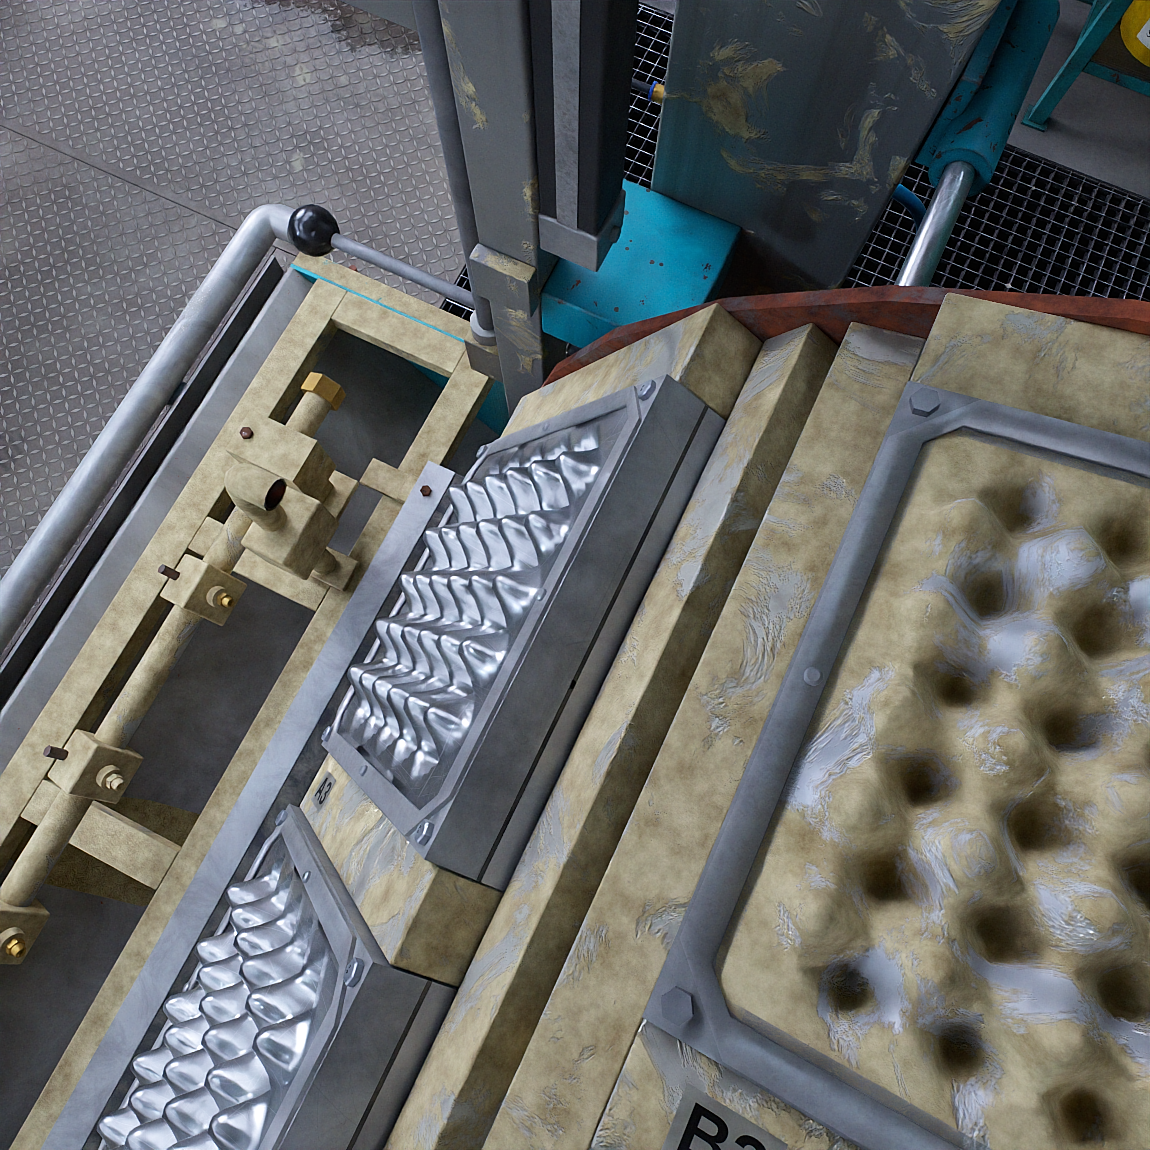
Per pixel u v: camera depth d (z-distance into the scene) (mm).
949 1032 339
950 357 434
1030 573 376
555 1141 389
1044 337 425
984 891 332
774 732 376
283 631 1238
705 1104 341
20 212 2028
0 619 1027
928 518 390
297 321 1157
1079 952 317
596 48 477
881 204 671
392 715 637
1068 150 2087
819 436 484
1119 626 371
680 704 449
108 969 1138
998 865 324
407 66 2144
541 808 492
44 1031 1096
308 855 617
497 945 454
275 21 2178
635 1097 349
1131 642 366
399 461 1326
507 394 1004
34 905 851
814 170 671
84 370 1924
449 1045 443
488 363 958
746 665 447
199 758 1182
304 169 2064
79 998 1119
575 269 755
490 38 501
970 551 380
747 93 632
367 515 1302
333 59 2148
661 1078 349
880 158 631
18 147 2076
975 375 427
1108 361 413
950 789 364
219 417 1144
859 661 381
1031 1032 307
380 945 469
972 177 569
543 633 492
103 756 851
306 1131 429
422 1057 458
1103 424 402
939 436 410
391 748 597
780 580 459
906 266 552
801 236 745
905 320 485
